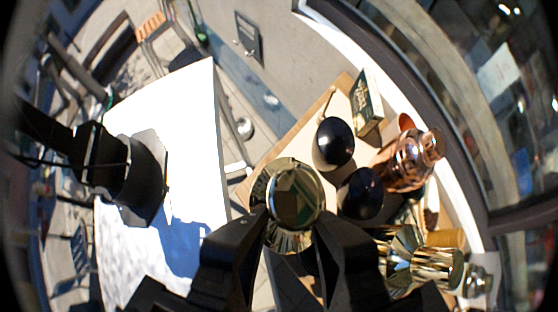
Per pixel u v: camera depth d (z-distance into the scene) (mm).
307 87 644
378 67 406
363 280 54
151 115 340
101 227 240
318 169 322
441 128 309
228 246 67
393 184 232
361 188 230
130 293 207
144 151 277
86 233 900
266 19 575
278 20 528
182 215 277
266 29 617
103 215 251
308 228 82
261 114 1350
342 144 249
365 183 232
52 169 411
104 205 259
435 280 82
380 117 287
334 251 72
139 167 247
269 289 1014
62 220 838
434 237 263
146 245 250
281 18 510
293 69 647
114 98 1245
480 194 247
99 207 254
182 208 281
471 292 120
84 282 703
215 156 316
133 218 255
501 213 160
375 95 300
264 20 588
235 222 93
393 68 367
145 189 266
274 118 1154
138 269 230
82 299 606
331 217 101
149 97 357
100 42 1289
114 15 2360
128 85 1521
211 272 61
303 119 375
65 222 849
